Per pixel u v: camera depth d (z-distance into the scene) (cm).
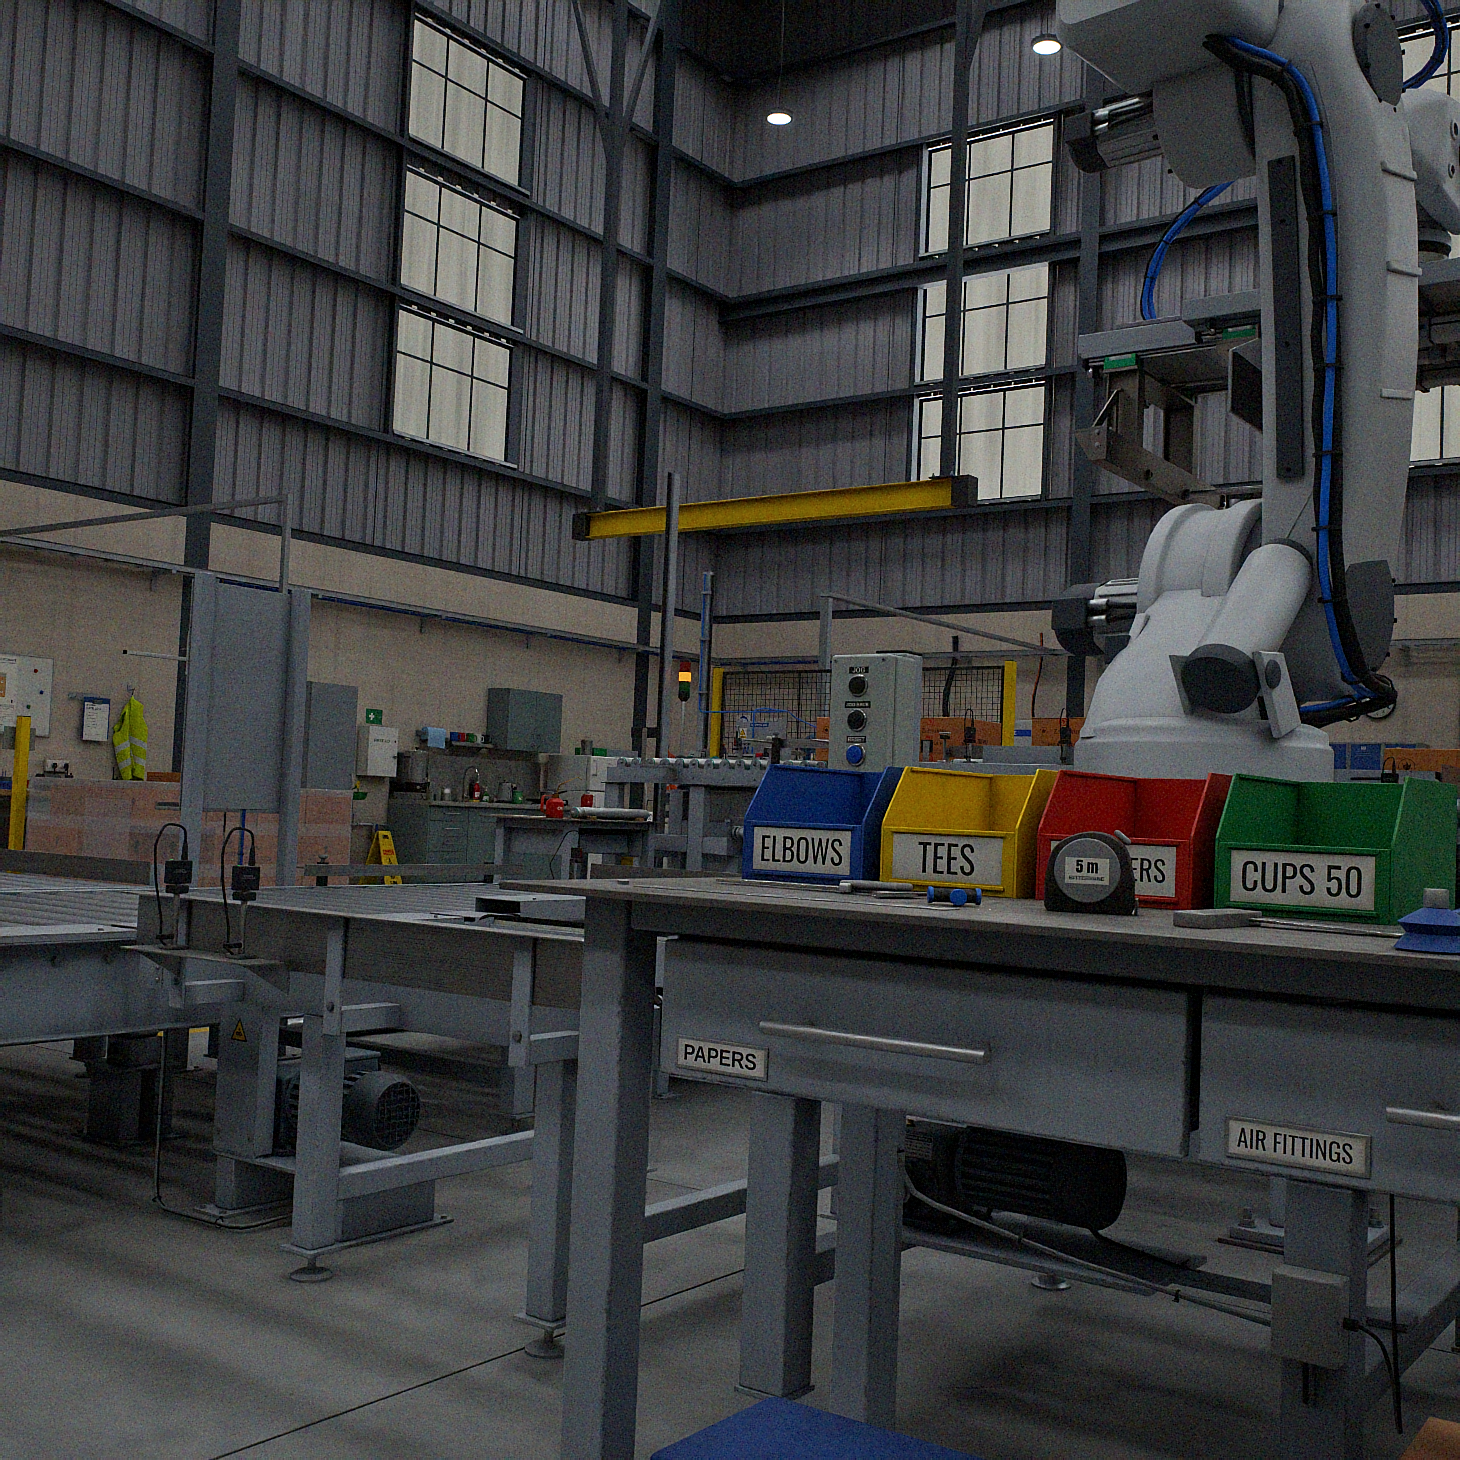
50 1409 235.3
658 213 1851.8
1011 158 1774.9
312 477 1472.8
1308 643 424.2
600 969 144.3
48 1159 391.7
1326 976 107.7
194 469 1346.4
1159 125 438.2
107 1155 398.5
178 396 1357.2
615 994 143.1
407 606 1506.4
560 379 1746.8
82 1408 236.2
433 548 1595.9
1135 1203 393.7
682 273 1922.4
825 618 1305.6
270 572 1410.5
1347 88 405.2
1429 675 1465.5
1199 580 437.8
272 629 557.0
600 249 1800.1
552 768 1691.2
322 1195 303.7
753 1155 241.2
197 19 1370.3
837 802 185.4
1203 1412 253.8
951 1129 264.2
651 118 1876.1
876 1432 149.9
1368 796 155.7
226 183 1370.8
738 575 1958.8
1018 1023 120.1
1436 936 100.9
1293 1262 194.1
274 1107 349.0
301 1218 303.6
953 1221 256.3
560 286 1746.0
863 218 1889.1
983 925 115.7
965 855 154.9
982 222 1792.2
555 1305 266.5
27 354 1246.6
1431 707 1462.7
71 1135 419.5
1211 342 550.9
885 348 1855.8
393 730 1507.5
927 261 1807.1
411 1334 274.9
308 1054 305.4
